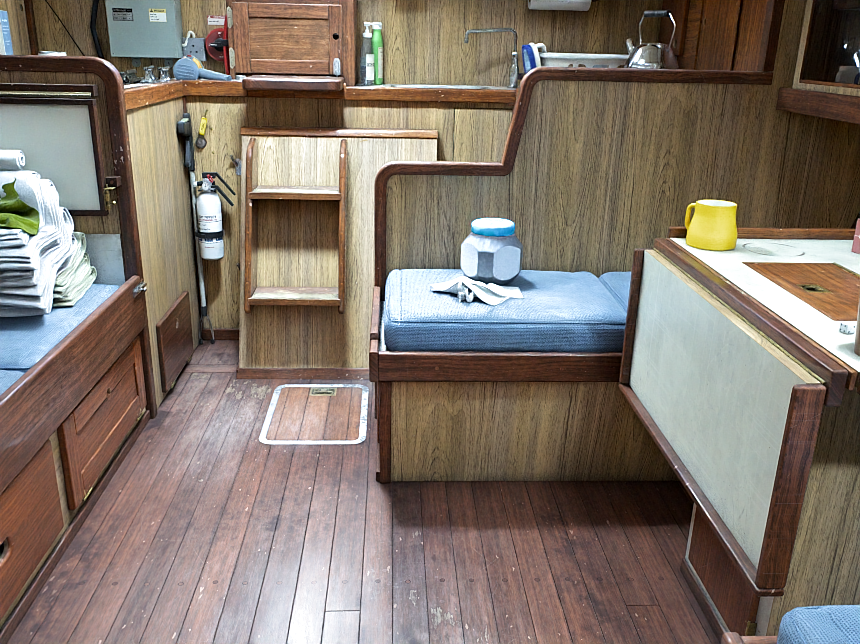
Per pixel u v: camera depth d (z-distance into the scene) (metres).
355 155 2.794
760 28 2.332
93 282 2.294
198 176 2.892
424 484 2.120
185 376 2.759
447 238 2.299
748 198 2.296
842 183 2.293
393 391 1.966
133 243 2.260
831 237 1.738
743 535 1.227
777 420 1.122
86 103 2.072
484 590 1.715
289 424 2.434
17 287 1.876
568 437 2.068
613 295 2.164
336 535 1.893
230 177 2.898
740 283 1.397
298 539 1.875
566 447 2.086
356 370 2.766
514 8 3.080
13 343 1.793
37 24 3.027
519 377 1.927
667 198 2.286
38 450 1.665
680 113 2.206
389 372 1.908
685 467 1.466
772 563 1.122
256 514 1.969
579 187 2.265
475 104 2.848
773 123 2.227
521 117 2.187
